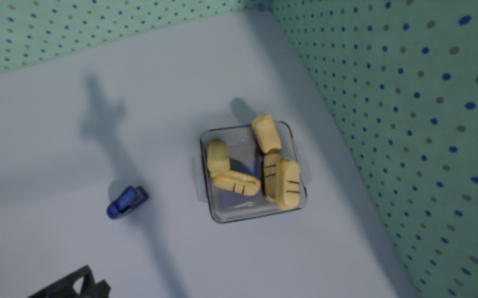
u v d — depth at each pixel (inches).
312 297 18.21
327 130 24.12
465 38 10.77
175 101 24.27
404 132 15.82
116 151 21.96
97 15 22.76
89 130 22.54
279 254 19.49
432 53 12.32
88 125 22.73
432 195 14.77
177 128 23.20
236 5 28.52
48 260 17.90
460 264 14.28
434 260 15.96
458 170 12.74
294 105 24.94
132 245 18.99
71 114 23.05
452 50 11.38
